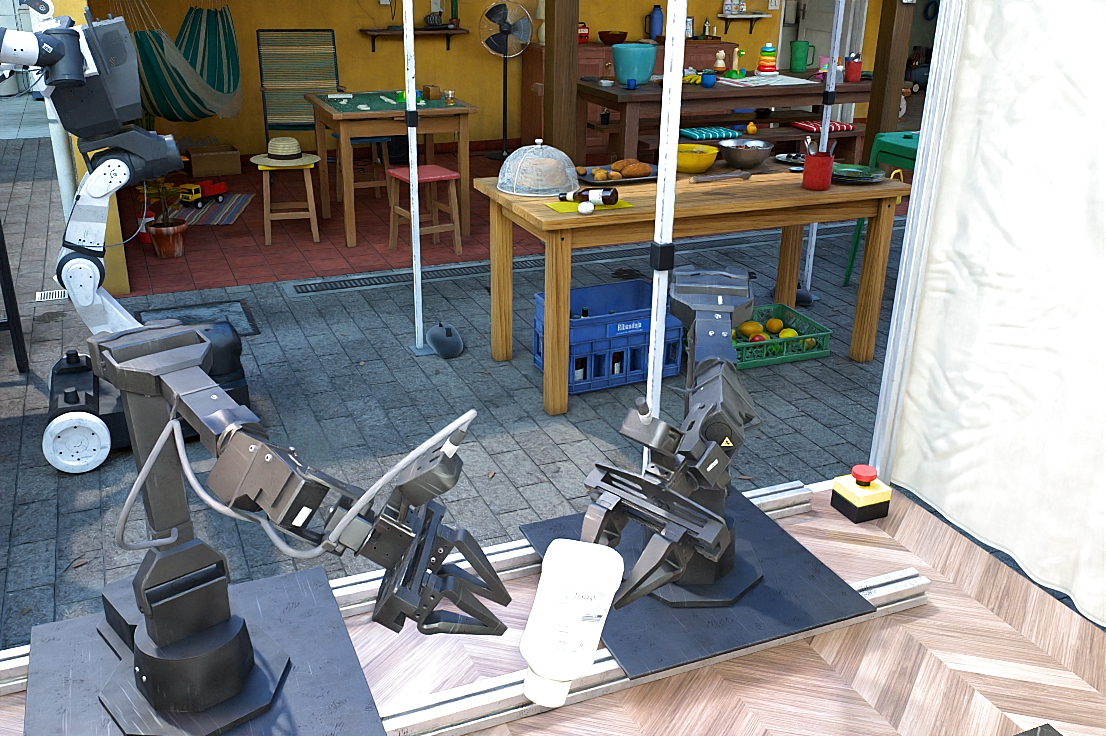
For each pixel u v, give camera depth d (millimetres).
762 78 7055
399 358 4242
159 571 1146
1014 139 1472
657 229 2253
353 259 5535
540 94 5568
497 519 3080
